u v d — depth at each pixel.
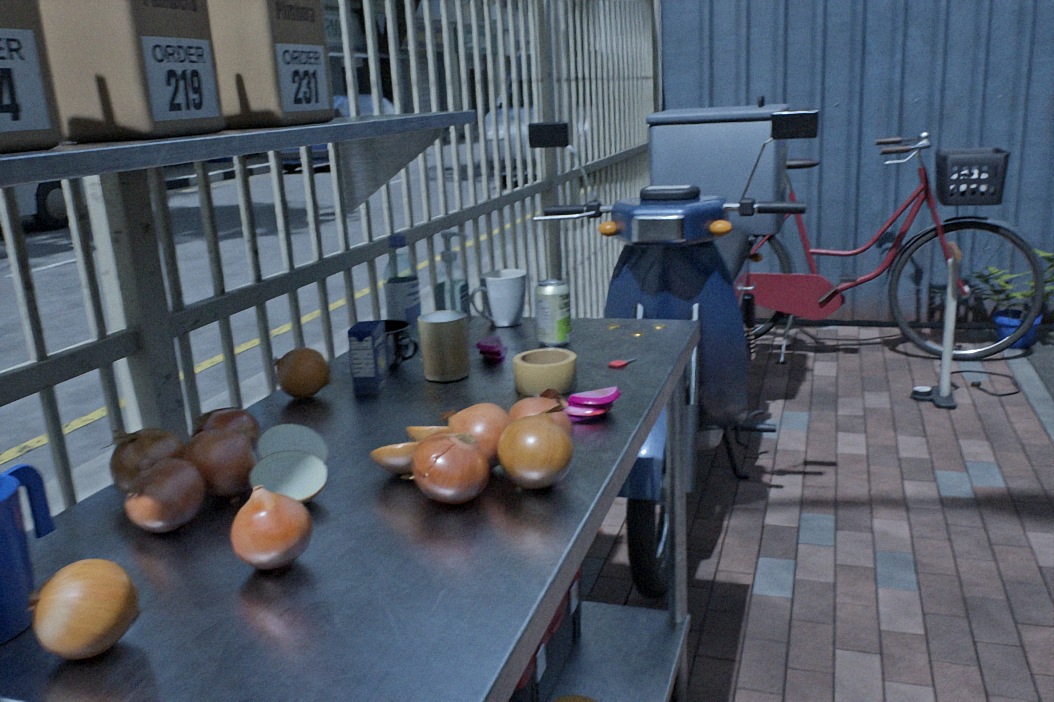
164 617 0.855
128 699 0.738
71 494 1.221
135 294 1.298
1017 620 2.296
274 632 0.820
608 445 1.204
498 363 1.597
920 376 4.155
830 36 4.704
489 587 0.875
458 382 1.504
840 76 4.741
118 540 1.015
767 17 4.770
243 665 0.774
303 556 0.955
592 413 1.294
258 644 0.803
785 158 3.534
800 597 2.452
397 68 2.081
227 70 1.260
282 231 1.681
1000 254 4.733
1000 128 4.583
